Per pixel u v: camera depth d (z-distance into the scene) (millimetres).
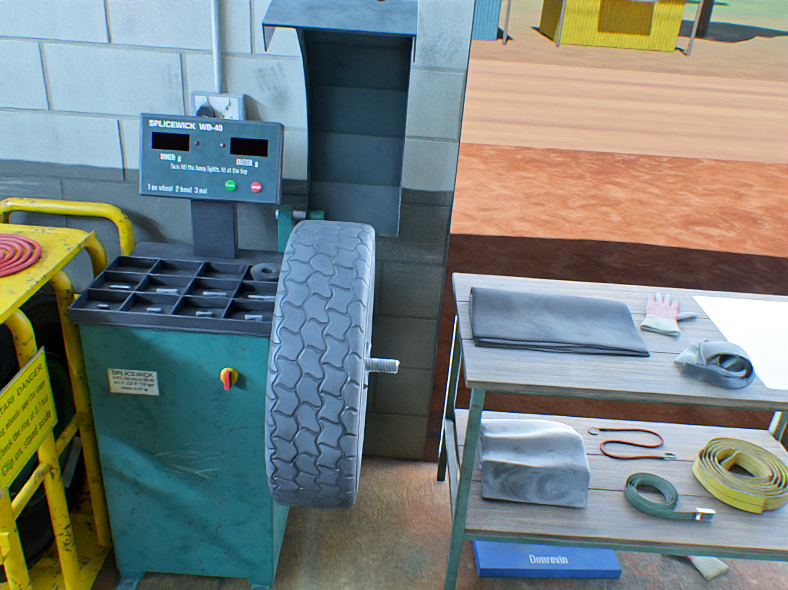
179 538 1940
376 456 2571
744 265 4486
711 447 2181
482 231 4722
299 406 1443
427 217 2140
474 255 4342
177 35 1917
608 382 1660
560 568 2106
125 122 2029
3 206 2072
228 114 1969
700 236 4915
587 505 1989
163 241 2198
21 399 1520
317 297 1481
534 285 2119
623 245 4662
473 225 4814
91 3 1885
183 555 1970
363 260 1556
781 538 1923
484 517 1920
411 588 2053
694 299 2105
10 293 1541
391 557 2152
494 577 2109
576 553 2164
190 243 2199
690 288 4110
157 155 1845
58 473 1733
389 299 2271
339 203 2025
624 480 2095
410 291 2256
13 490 1965
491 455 2065
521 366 1698
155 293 1697
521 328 1835
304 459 1485
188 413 1744
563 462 2015
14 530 1537
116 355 1671
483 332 1804
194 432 1770
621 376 1687
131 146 2061
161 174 1853
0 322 1425
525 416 2353
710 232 5003
